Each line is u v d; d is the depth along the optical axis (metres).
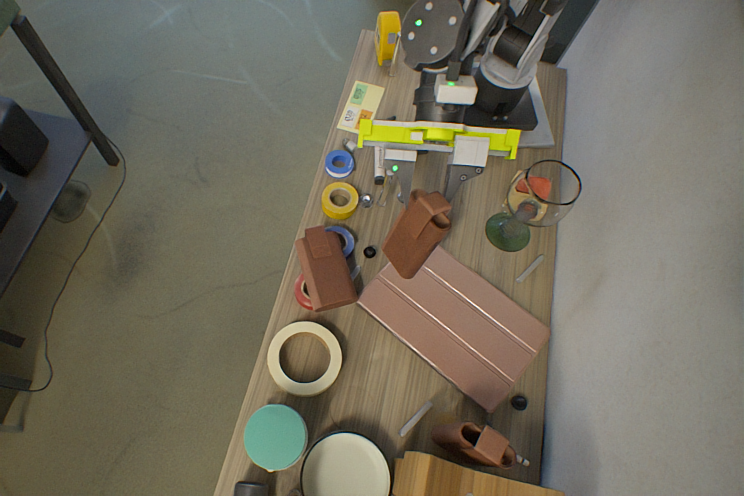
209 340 1.556
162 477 1.389
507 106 0.746
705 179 0.420
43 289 1.627
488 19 0.408
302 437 0.503
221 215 1.748
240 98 1.975
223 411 1.465
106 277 1.646
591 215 0.617
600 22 0.751
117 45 2.097
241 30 2.137
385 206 0.722
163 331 1.568
